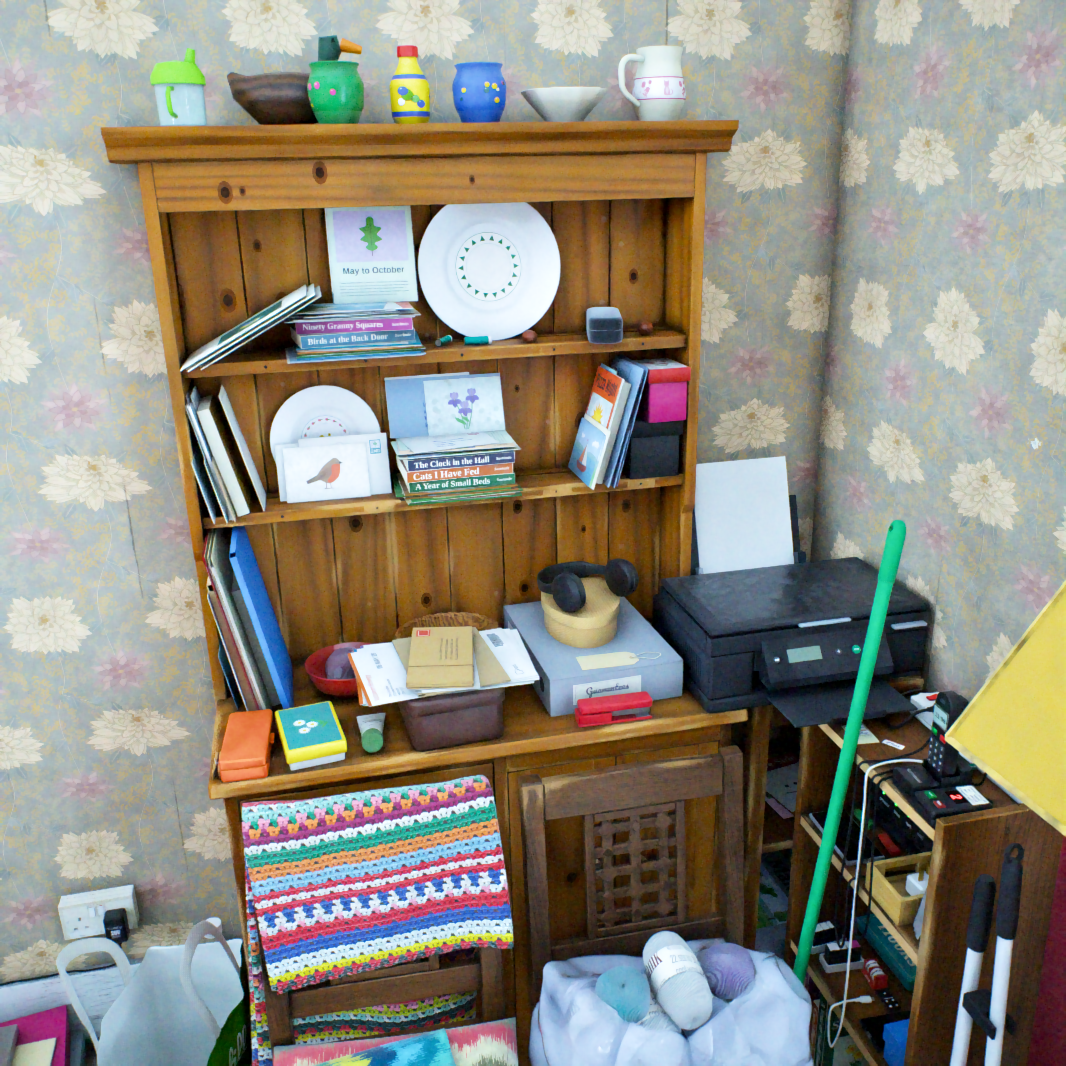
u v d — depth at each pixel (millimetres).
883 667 1815
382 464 1905
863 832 1842
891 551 1567
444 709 1697
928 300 1790
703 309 2056
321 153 1621
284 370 1741
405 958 1668
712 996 1563
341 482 1884
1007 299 1593
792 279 2080
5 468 1840
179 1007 2096
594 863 1724
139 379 1845
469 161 1690
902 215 1839
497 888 1653
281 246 1791
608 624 1919
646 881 1953
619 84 1737
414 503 1833
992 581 1696
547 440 2026
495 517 2053
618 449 1887
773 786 2197
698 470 2076
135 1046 1993
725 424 2150
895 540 1561
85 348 1807
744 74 1923
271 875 1580
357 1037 1722
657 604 2022
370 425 1907
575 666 1842
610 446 1909
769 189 2007
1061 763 738
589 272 1936
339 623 2048
